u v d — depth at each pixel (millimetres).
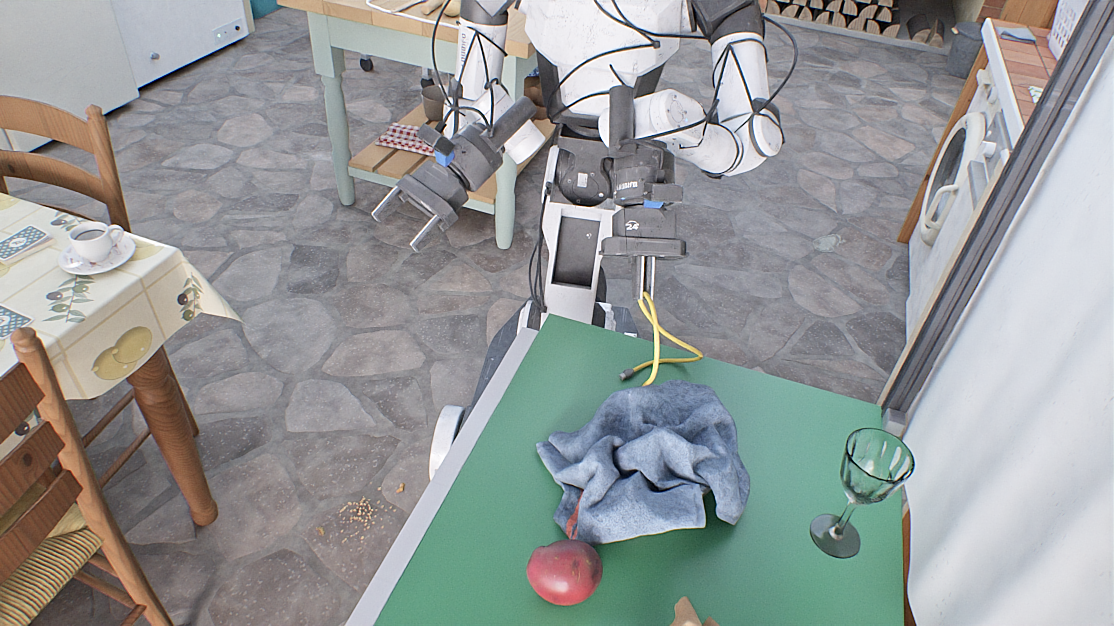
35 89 2812
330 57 2433
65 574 1176
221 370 2126
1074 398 663
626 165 1027
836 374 2326
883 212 3115
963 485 868
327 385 2115
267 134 3198
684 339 2393
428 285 2500
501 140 1148
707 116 1069
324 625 1588
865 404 1188
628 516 893
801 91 4039
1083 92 832
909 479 1054
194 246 2559
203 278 1382
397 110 3474
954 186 2239
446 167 1158
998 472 772
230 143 3115
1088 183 743
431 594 883
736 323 2476
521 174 3114
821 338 2452
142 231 2599
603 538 899
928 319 1057
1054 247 784
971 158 2222
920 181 3354
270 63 3765
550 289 1498
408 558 920
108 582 1619
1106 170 715
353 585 1662
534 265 2632
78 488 1130
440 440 1766
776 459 1086
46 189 2749
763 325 2480
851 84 4175
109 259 1277
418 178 1169
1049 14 2368
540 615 875
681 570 935
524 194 2991
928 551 909
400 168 2691
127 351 1266
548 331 1261
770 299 2594
